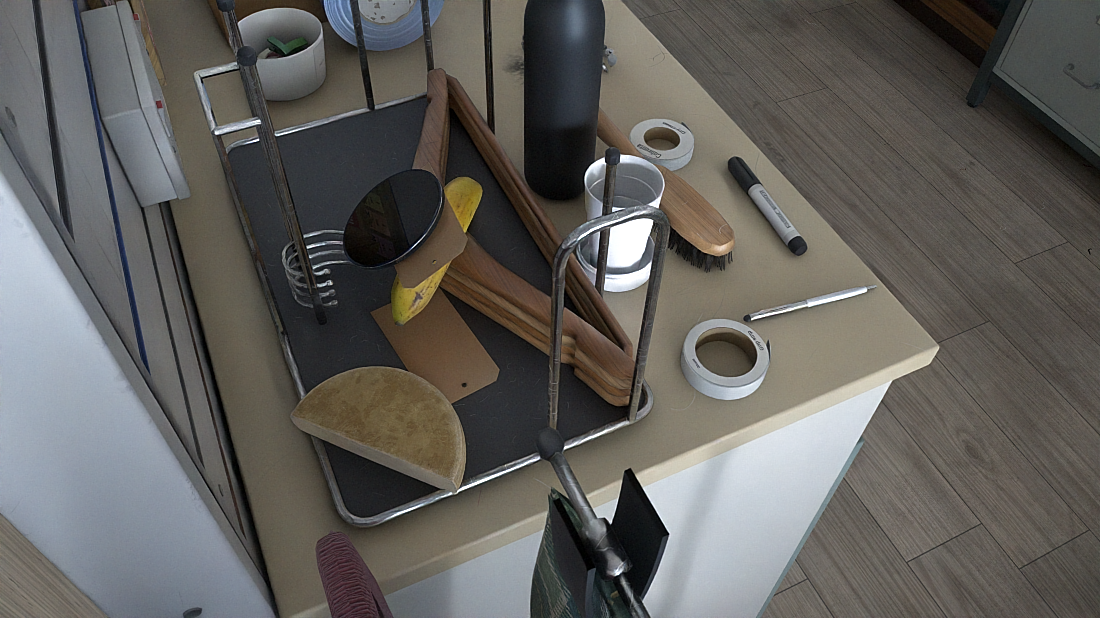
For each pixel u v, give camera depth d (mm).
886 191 2217
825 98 2459
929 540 1607
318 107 951
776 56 2584
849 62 2576
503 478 669
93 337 352
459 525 643
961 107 2452
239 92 965
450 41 1037
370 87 907
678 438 695
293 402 707
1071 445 1745
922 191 2221
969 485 1682
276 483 661
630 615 249
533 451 670
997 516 1641
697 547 897
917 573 1565
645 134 914
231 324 757
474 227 822
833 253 830
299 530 637
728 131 942
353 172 867
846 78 2524
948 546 1600
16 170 306
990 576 1564
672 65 1017
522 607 800
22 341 337
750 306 785
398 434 640
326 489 659
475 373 714
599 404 699
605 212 662
